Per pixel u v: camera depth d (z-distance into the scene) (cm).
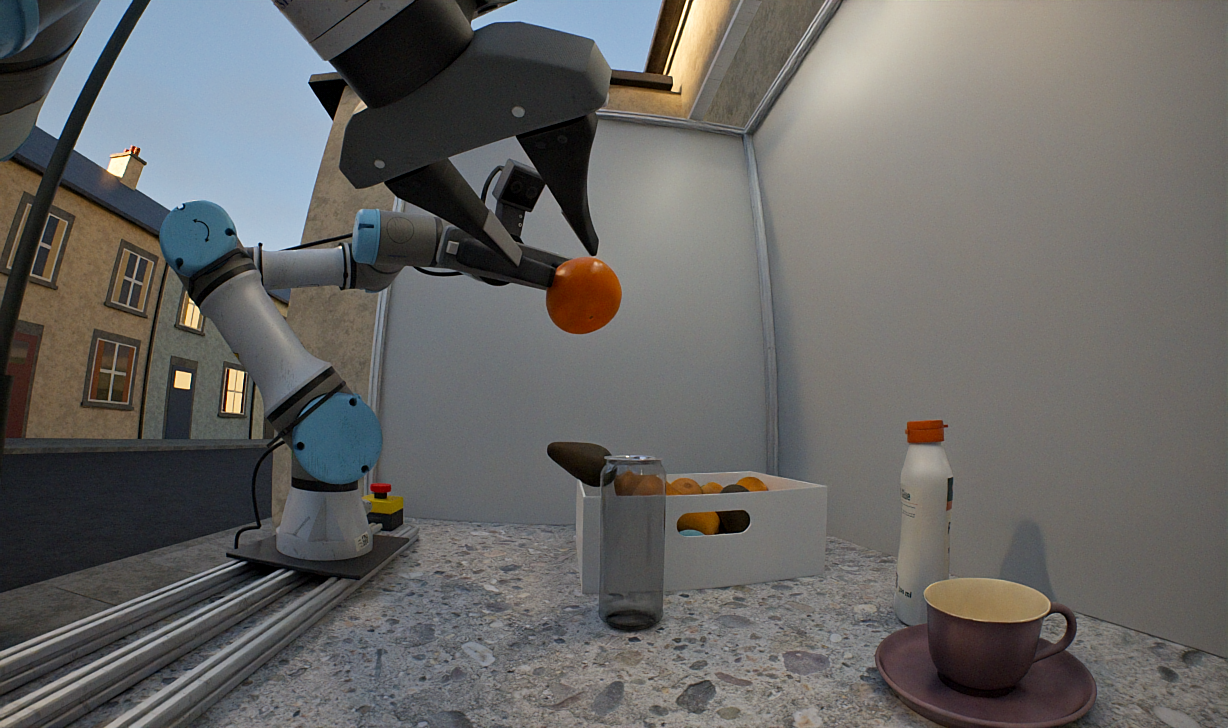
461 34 15.1
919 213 51.0
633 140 103.1
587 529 48.5
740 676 27.9
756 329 97.4
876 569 48.2
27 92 7.0
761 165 101.1
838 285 71.5
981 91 37.7
